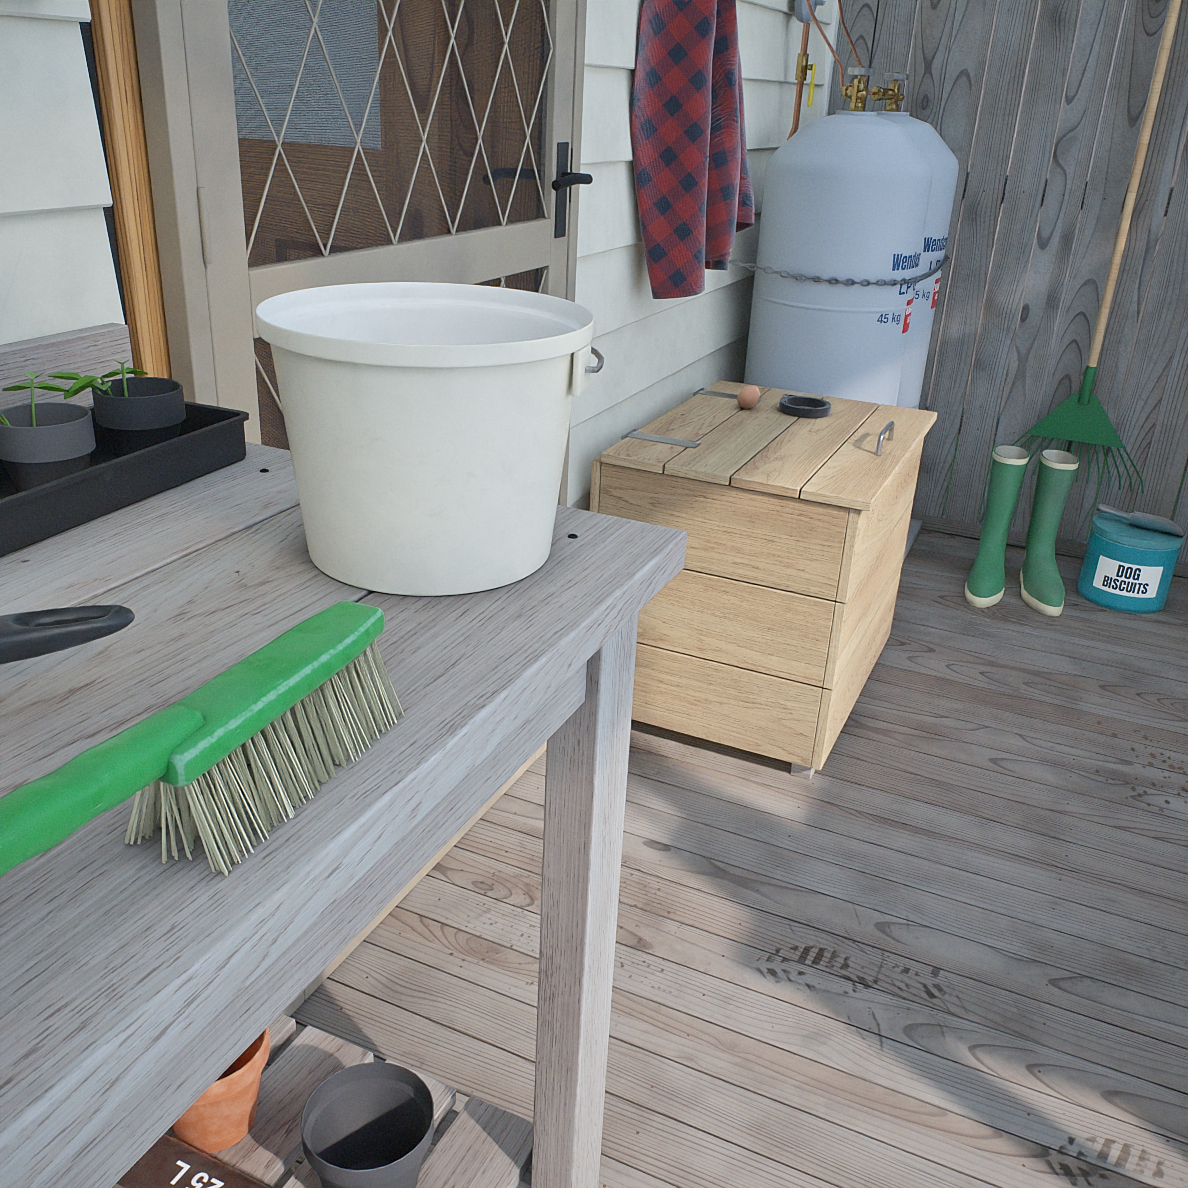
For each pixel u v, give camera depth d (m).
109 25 0.985
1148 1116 1.468
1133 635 2.817
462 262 1.532
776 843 1.967
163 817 0.471
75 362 0.995
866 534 2.013
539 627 0.704
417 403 0.668
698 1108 1.447
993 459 2.973
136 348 1.099
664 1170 1.362
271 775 0.506
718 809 2.053
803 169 2.450
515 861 1.889
